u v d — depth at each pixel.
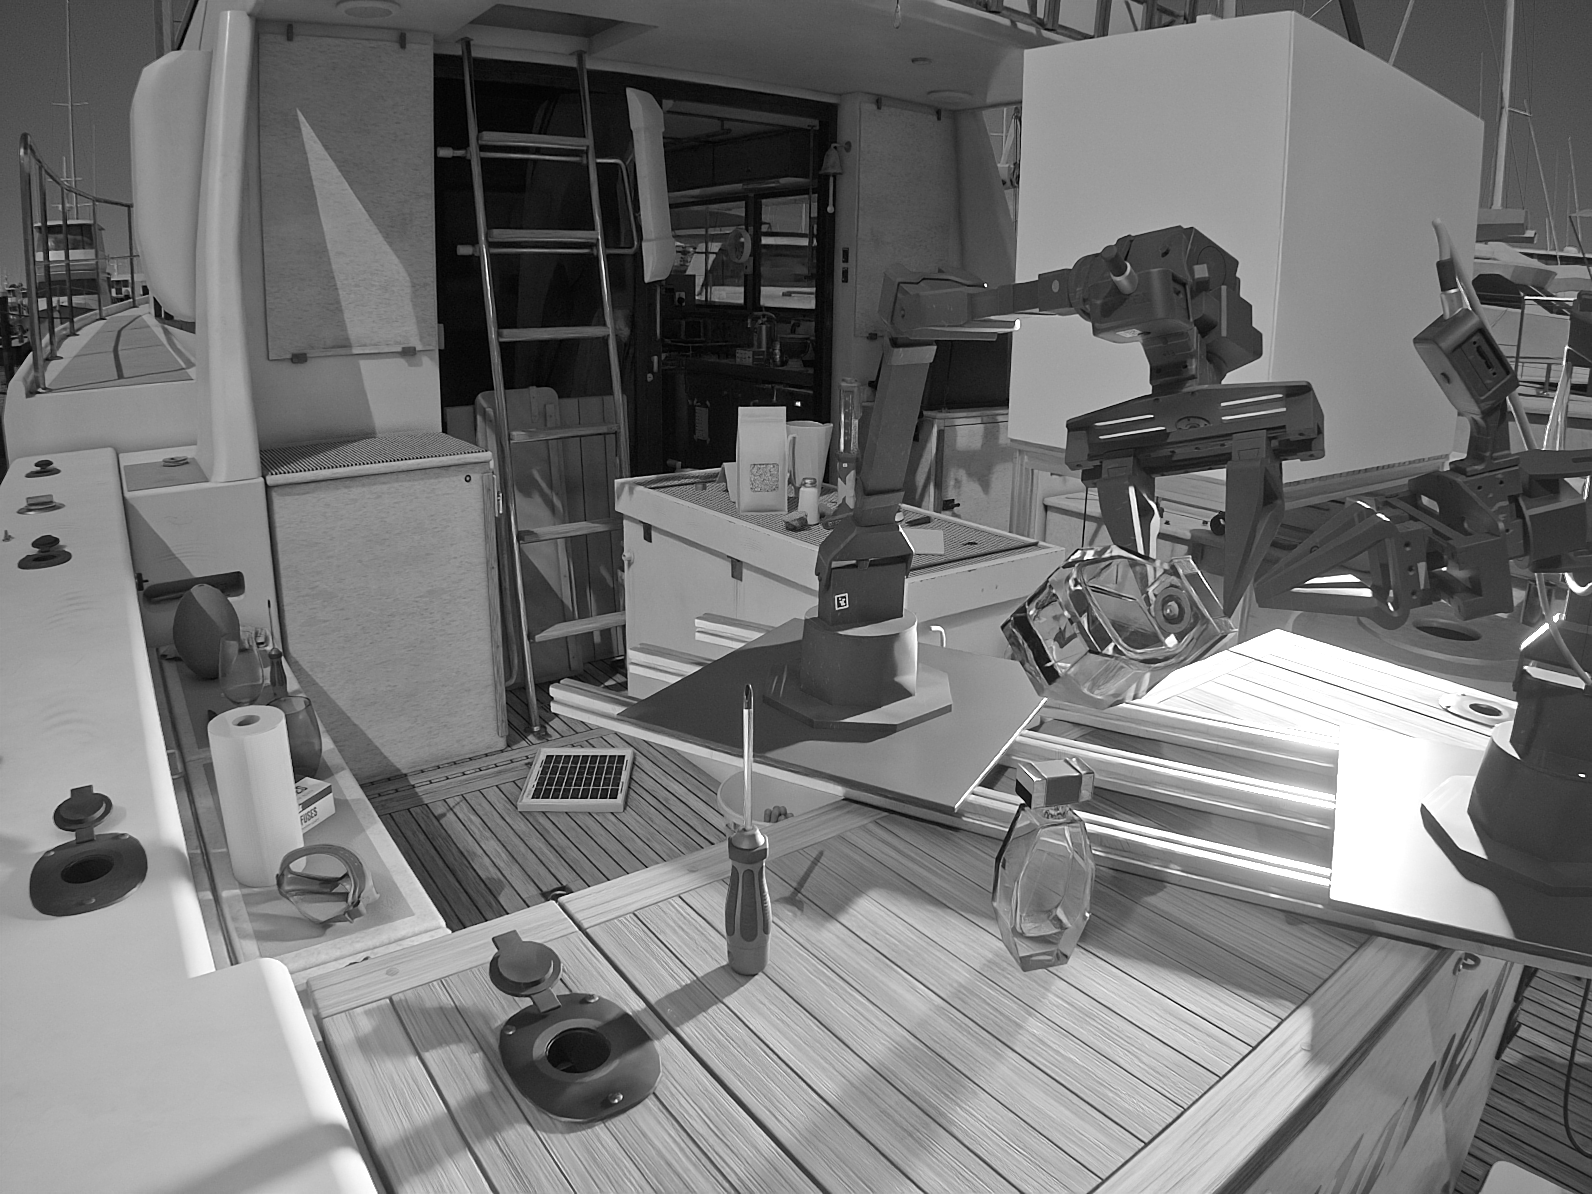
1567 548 0.469
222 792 1.336
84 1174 0.436
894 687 1.070
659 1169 0.537
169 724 1.871
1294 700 1.219
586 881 2.333
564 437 3.126
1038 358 2.536
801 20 2.789
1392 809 0.865
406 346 3.003
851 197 3.977
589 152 3.171
